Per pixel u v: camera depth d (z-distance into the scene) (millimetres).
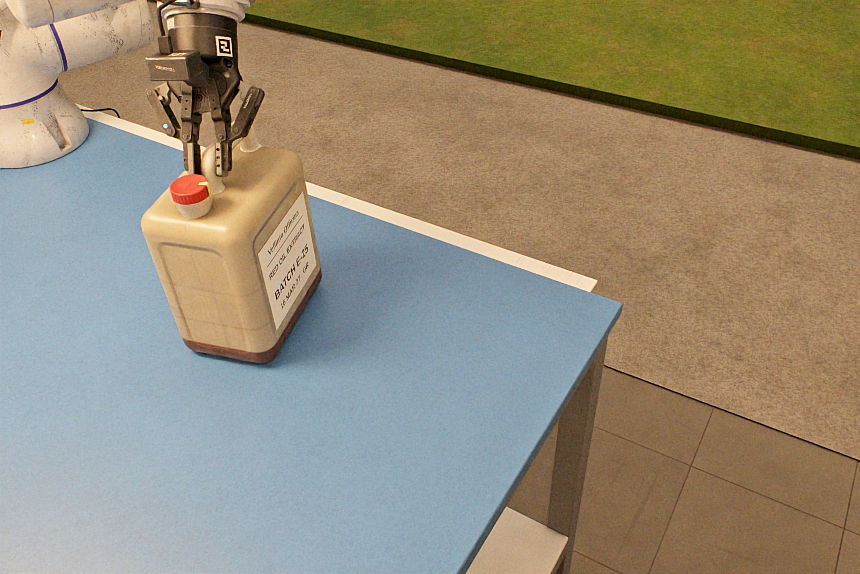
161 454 872
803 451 1762
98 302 1076
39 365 986
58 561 775
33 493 838
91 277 1119
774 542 1593
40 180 1327
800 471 1721
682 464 1747
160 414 917
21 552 784
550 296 1052
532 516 1659
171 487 837
